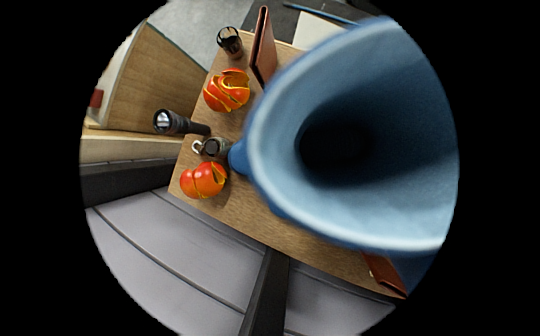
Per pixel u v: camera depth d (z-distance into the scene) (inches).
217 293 12.81
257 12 39.41
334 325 13.43
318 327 12.81
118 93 24.95
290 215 2.34
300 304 14.91
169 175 25.42
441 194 3.71
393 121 7.29
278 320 8.74
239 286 14.42
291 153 5.16
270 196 2.37
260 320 8.36
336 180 7.37
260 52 9.29
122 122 28.18
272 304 9.73
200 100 15.59
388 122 7.60
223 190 15.95
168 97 36.54
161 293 10.58
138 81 27.72
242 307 12.47
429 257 3.01
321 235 2.30
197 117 15.78
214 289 13.06
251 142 2.27
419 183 4.89
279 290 11.08
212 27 54.23
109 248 11.39
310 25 37.59
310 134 12.99
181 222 19.44
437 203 3.40
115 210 15.75
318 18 37.10
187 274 13.28
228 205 16.00
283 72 2.21
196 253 16.02
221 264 16.09
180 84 38.19
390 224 2.80
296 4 37.69
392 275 10.57
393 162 7.24
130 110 28.81
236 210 15.91
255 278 16.13
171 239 16.20
